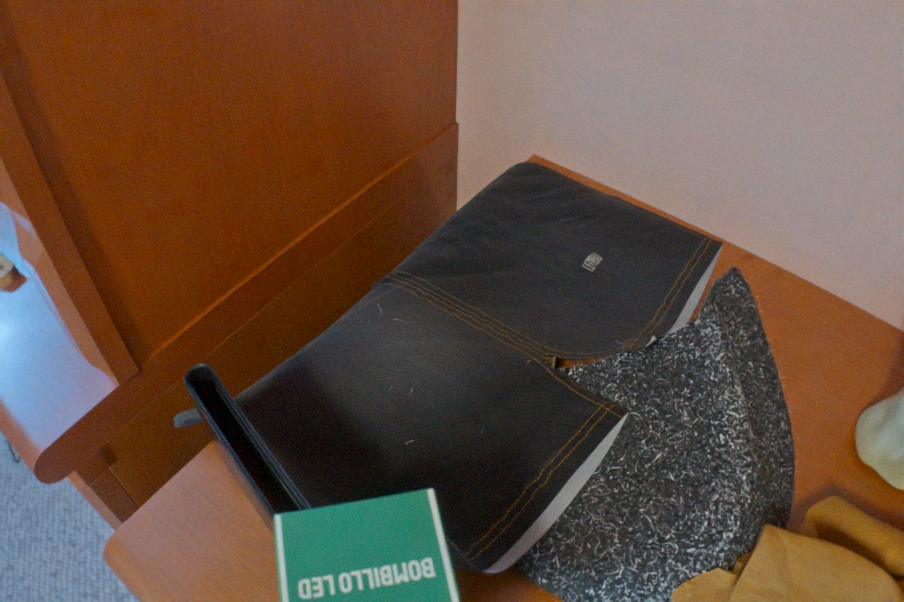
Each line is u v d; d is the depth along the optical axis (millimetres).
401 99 538
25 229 323
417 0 491
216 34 355
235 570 331
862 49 359
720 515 309
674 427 357
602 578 305
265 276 493
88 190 332
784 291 479
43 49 271
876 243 430
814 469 374
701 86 451
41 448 374
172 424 474
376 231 594
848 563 271
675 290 471
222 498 359
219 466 373
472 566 297
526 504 342
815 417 400
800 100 408
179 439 488
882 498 357
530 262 490
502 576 333
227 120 395
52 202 309
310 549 228
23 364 419
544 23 500
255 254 477
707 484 325
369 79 491
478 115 605
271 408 398
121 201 355
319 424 392
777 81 411
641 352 400
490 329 432
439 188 653
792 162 440
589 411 379
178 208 395
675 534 307
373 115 517
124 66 315
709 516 309
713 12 410
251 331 508
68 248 330
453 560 297
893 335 449
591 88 512
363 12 449
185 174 387
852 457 378
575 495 342
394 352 415
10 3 245
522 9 504
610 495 341
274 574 330
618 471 350
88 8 281
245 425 304
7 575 1027
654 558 303
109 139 329
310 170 485
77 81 296
